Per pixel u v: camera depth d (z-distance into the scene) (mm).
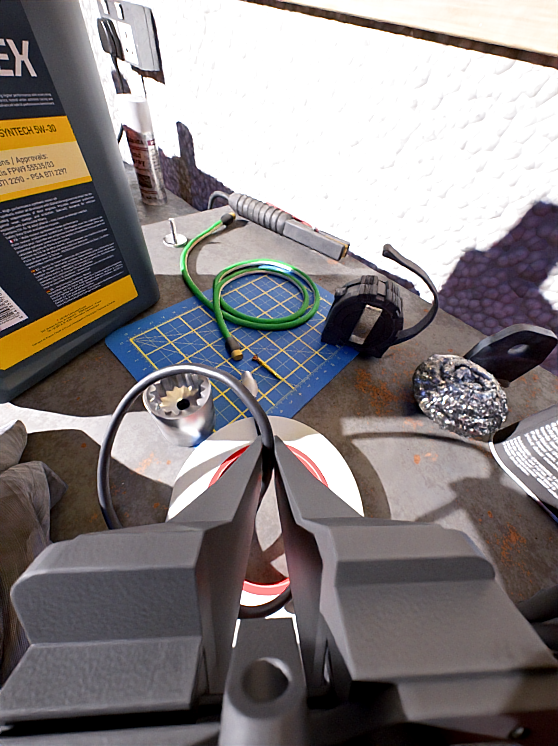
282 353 252
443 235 386
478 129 306
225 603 62
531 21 236
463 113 308
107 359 221
